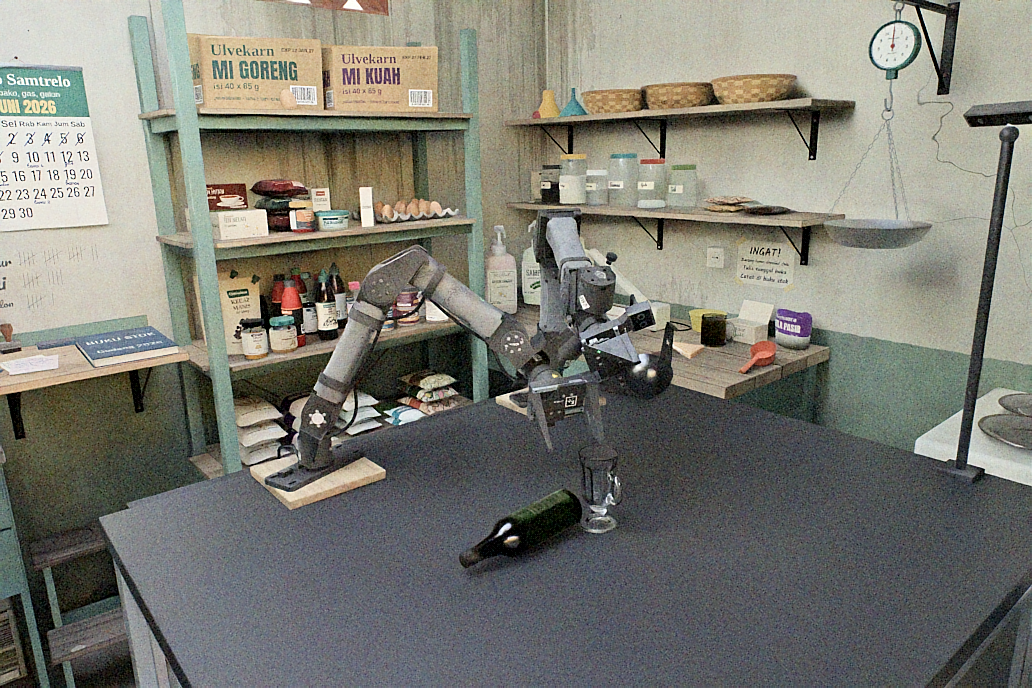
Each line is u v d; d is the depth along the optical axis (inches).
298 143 94.78
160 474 90.80
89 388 83.82
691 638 34.72
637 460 54.73
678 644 34.32
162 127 77.37
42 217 77.61
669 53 101.47
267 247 79.22
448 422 63.31
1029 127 71.43
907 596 37.58
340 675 32.76
